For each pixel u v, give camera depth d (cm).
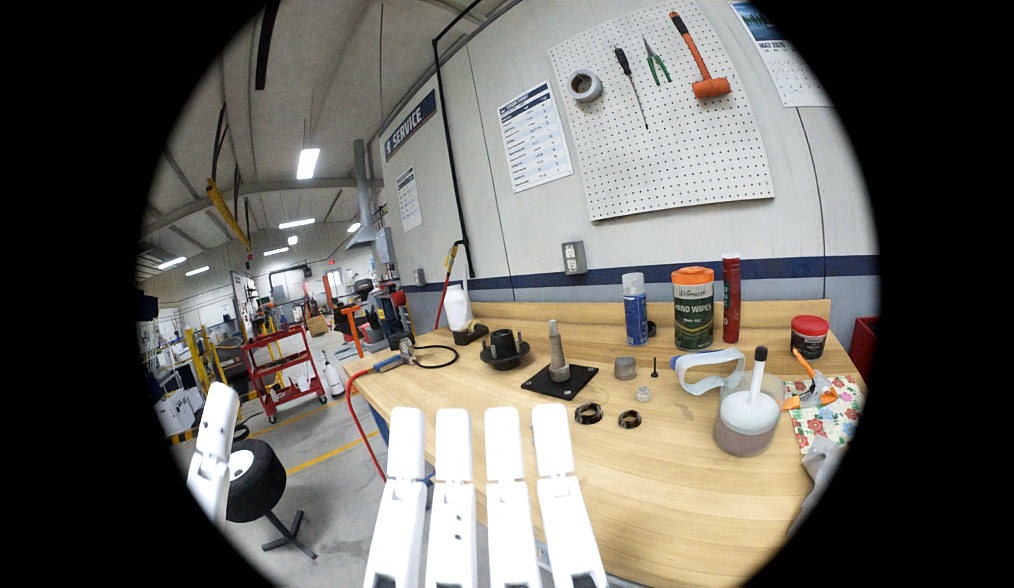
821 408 20.0
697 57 43.2
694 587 10.2
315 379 264.2
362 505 108.9
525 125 97.1
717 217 60.8
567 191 93.7
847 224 28.7
